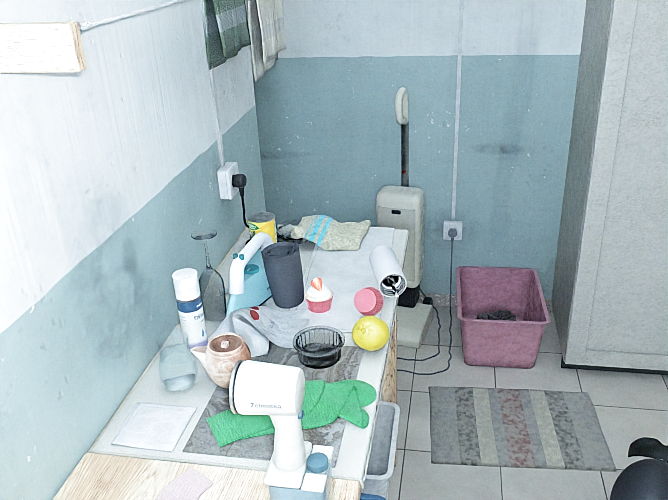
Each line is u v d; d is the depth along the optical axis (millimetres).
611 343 2623
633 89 2189
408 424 2506
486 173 2915
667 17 2077
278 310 1599
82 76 1141
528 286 3057
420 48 2730
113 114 1249
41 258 1050
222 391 1326
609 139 2267
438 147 2903
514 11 2603
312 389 1287
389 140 2928
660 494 1874
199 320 1413
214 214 1796
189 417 1258
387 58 2771
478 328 2699
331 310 1585
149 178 1406
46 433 1082
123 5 1267
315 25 2762
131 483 1118
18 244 993
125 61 1284
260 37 1758
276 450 988
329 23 2748
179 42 1524
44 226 1055
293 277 1560
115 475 1136
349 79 2838
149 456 1171
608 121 2241
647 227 2388
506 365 2782
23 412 1021
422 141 2904
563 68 2664
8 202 967
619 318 2568
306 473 998
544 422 2474
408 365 2836
